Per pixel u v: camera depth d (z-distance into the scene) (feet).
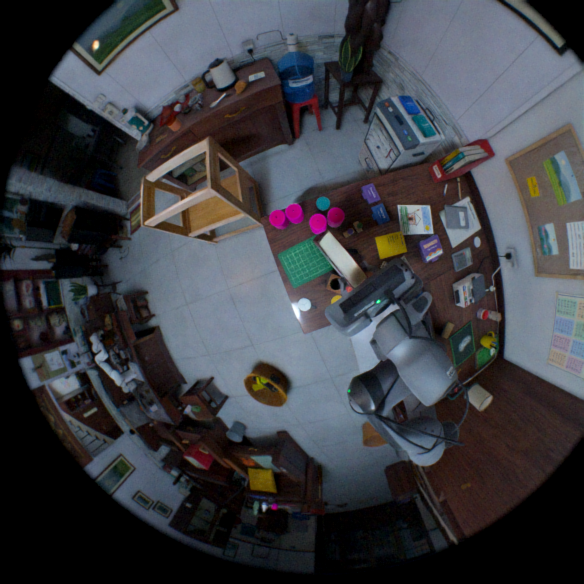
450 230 2.765
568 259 0.902
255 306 5.170
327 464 4.875
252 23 1.643
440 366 0.677
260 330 5.144
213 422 4.704
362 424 4.995
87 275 3.977
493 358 2.669
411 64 2.305
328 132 5.355
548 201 1.133
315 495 2.789
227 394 5.044
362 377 0.947
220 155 2.808
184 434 3.683
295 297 2.739
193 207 3.938
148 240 5.244
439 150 3.180
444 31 1.033
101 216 3.562
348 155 5.324
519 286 2.079
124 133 5.490
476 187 2.605
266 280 5.196
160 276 5.197
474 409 1.862
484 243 2.764
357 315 0.977
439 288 2.738
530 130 0.981
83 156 2.733
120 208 4.796
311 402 5.047
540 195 1.256
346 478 4.795
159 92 2.145
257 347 5.123
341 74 3.141
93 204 3.228
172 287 5.184
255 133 4.090
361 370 3.039
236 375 5.080
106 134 3.610
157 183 2.759
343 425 4.998
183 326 5.136
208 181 2.305
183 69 1.996
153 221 2.415
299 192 5.282
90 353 2.672
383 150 3.626
